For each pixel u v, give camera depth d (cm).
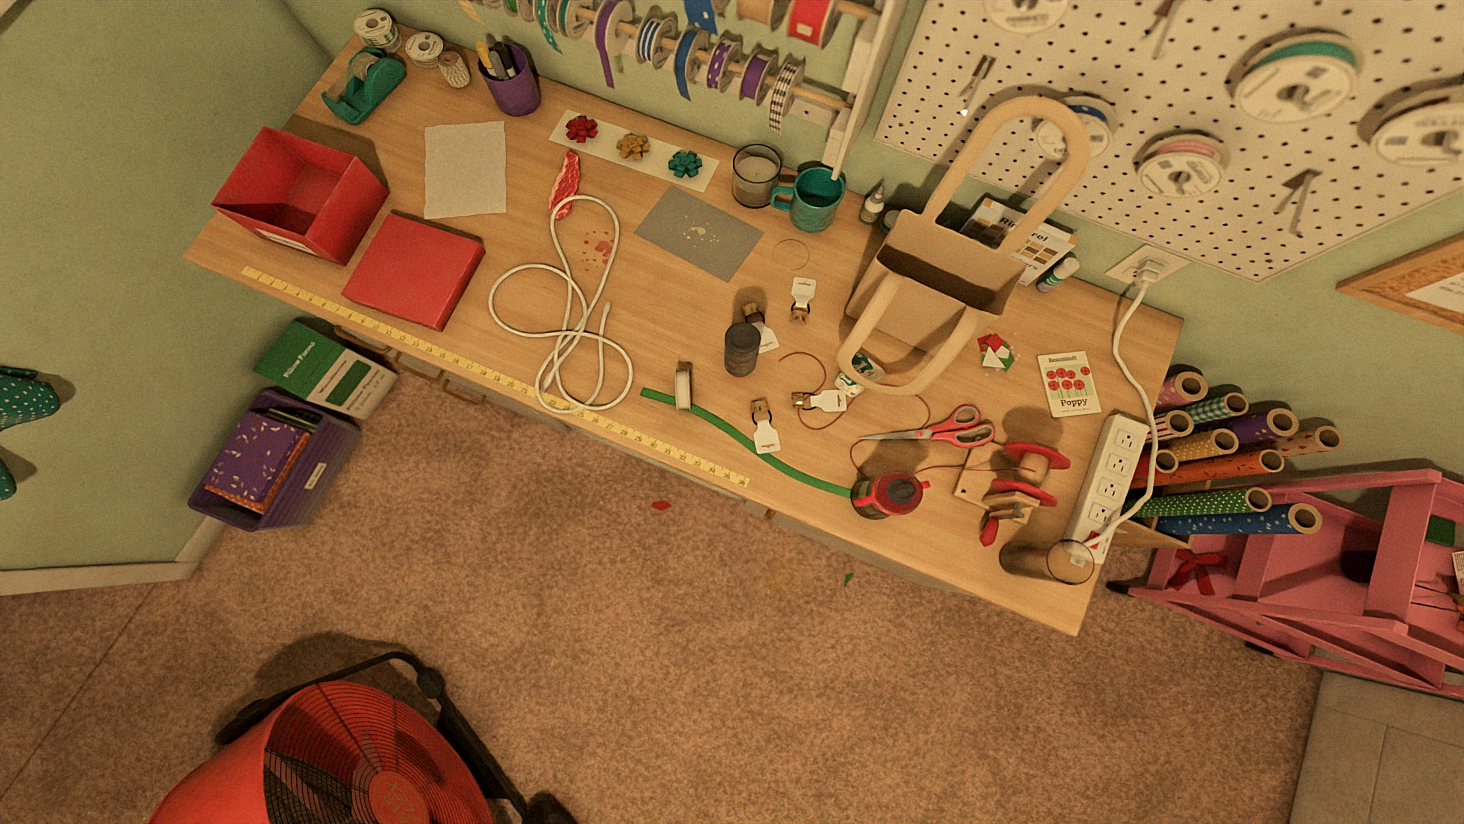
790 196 117.7
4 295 115.6
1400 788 154.3
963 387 109.5
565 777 174.8
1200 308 108.8
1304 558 151.1
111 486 151.3
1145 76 71.9
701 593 186.8
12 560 138.6
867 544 103.1
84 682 179.1
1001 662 183.4
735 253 114.8
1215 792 176.2
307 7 134.9
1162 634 185.8
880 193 107.3
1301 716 181.2
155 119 124.5
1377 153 63.1
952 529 103.8
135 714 177.3
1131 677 182.9
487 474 194.1
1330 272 90.0
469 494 192.6
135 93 119.6
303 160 115.7
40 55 105.6
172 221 136.1
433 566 187.5
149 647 181.3
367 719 160.4
